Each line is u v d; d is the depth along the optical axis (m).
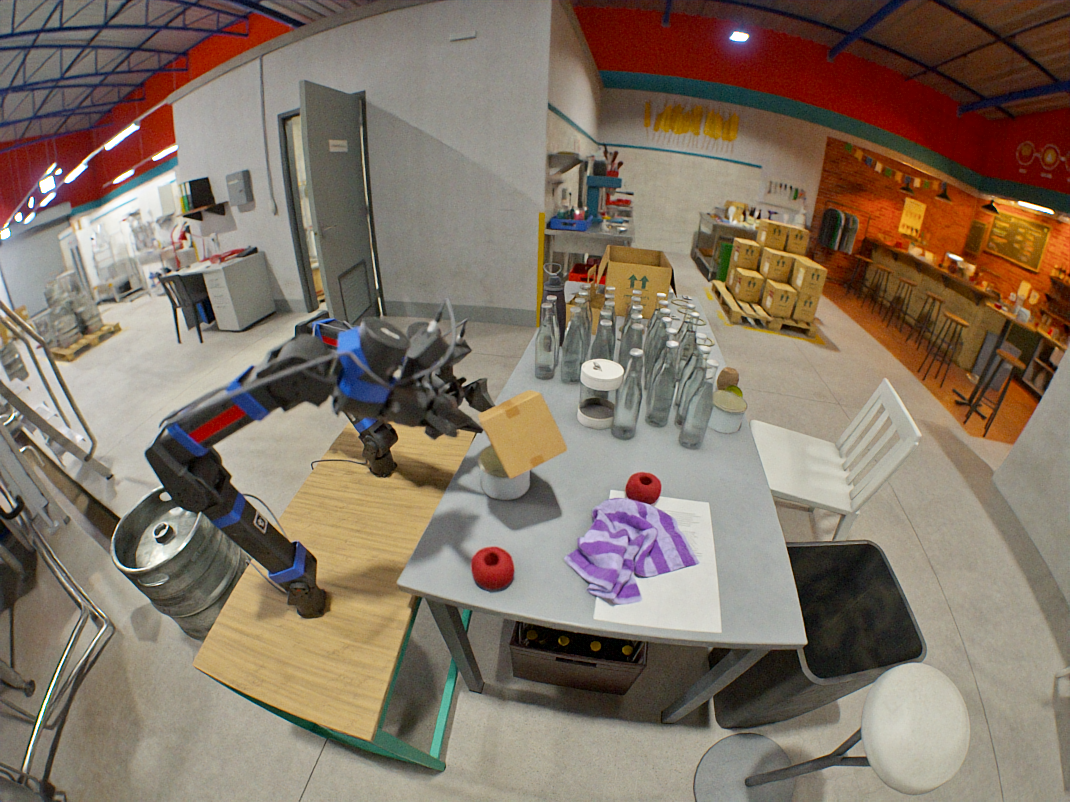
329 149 2.140
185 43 4.360
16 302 5.251
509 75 2.201
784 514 1.691
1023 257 3.344
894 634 0.669
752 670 0.814
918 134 4.051
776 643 0.516
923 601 1.195
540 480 0.826
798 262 3.514
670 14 4.140
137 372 2.686
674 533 0.707
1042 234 2.827
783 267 3.678
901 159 4.445
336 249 2.517
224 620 0.565
